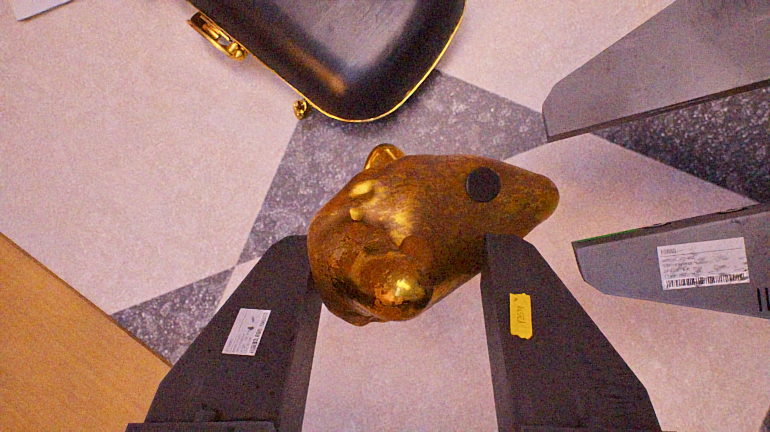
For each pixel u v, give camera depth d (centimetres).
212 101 30.2
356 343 29.7
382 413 29.6
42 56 30.9
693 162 28.3
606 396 13.6
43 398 30.7
